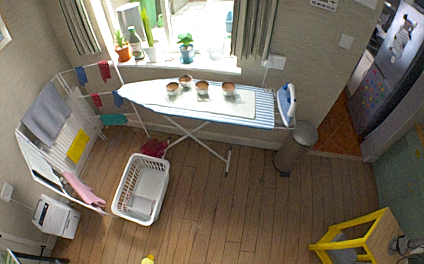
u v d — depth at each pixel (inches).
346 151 71.21
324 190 61.41
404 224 34.17
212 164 69.76
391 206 44.99
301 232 52.84
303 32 33.09
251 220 56.87
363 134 73.71
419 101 34.33
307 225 54.11
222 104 42.12
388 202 47.38
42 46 37.47
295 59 39.27
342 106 88.19
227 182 65.41
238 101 42.69
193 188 64.12
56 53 44.55
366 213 52.93
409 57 36.02
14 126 32.31
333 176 64.56
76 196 59.43
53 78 42.09
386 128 53.71
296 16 30.62
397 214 39.96
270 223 55.84
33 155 30.86
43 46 37.89
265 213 58.09
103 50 46.74
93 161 69.55
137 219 50.09
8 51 24.81
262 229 54.77
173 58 47.31
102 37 42.68
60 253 43.63
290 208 58.51
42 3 30.40
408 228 31.28
